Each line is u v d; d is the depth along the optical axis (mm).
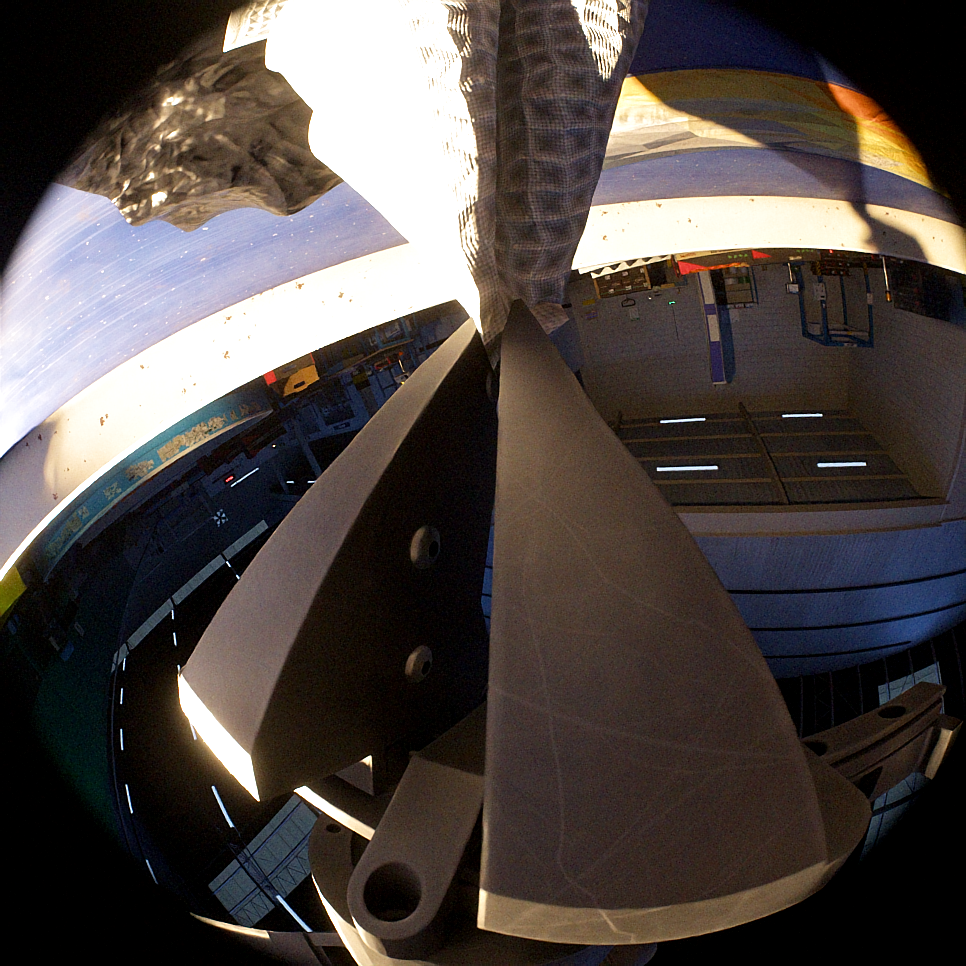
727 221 419
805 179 194
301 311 412
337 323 459
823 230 297
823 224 286
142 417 270
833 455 5222
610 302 9189
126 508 1470
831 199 223
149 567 10784
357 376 7582
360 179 62
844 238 268
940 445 1821
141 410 266
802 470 5454
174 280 174
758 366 7686
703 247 483
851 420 5777
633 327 9280
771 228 379
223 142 65
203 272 203
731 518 4946
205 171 73
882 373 3836
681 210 439
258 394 1487
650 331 9067
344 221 278
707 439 8173
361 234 336
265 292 356
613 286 4505
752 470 6292
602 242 514
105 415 211
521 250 51
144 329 202
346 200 233
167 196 67
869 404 4794
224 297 290
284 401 5567
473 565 55
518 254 52
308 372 1875
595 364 10645
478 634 59
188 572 13063
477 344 50
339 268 411
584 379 11156
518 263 53
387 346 3681
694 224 453
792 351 6753
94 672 506
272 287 358
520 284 55
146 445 729
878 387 4167
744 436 7466
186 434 906
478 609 58
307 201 163
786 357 6972
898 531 2675
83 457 183
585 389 11348
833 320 5340
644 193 399
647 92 114
